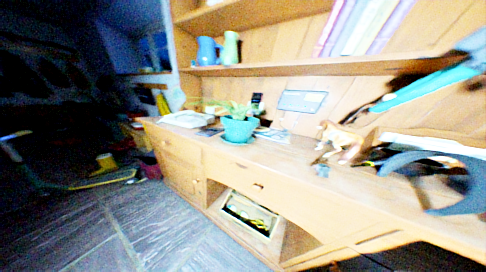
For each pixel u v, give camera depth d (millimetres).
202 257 576
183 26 560
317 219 284
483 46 122
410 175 277
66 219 676
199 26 546
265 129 583
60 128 1985
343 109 478
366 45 297
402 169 276
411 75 357
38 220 656
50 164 1106
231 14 448
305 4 370
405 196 221
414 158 242
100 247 575
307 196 270
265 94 621
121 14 1165
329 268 342
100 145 1559
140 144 1472
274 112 637
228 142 368
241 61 614
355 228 240
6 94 1727
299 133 614
